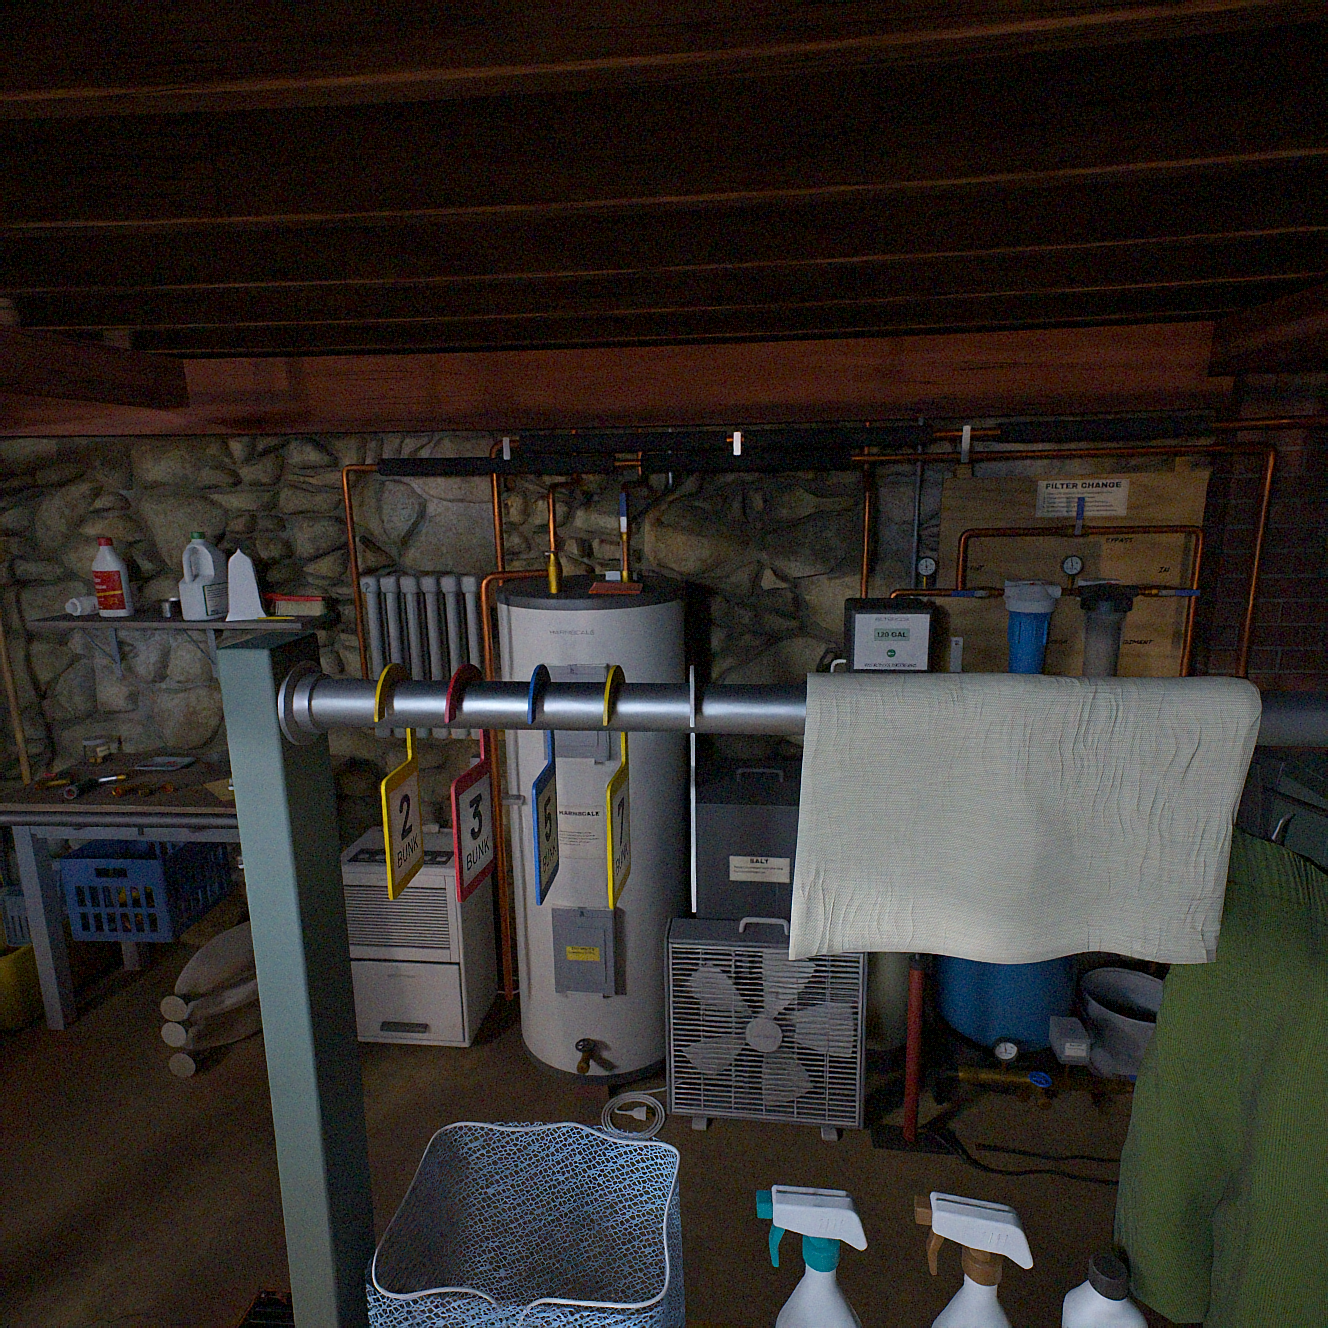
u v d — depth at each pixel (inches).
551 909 89.28
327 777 25.21
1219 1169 28.59
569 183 47.25
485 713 22.52
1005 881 21.04
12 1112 96.03
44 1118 94.92
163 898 106.61
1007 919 21.34
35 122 50.04
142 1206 83.19
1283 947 25.53
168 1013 98.58
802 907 22.14
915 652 87.02
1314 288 76.00
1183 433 90.85
